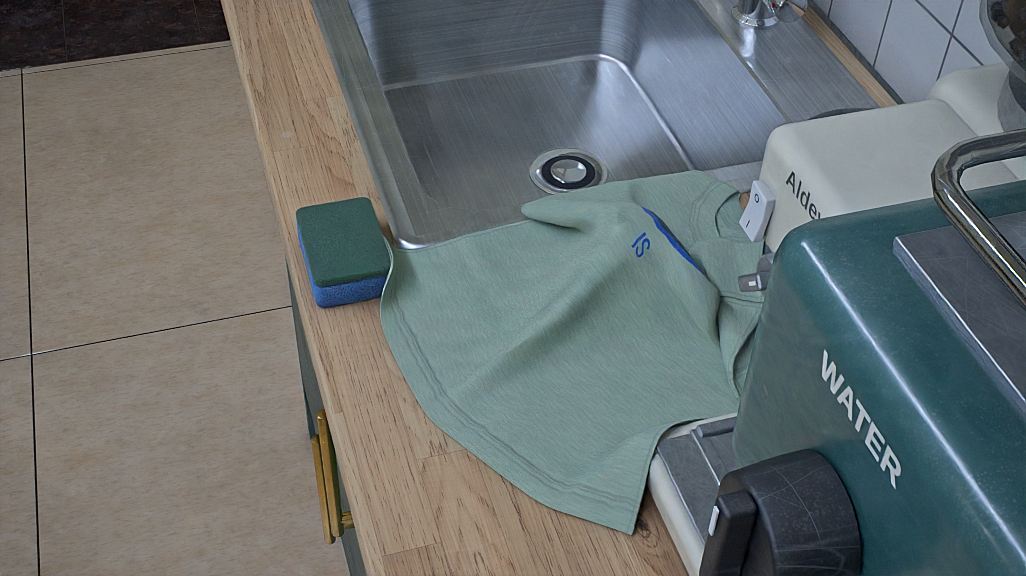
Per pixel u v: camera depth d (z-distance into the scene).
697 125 1.400
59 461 2.028
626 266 0.956
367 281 0.995
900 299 0.355
